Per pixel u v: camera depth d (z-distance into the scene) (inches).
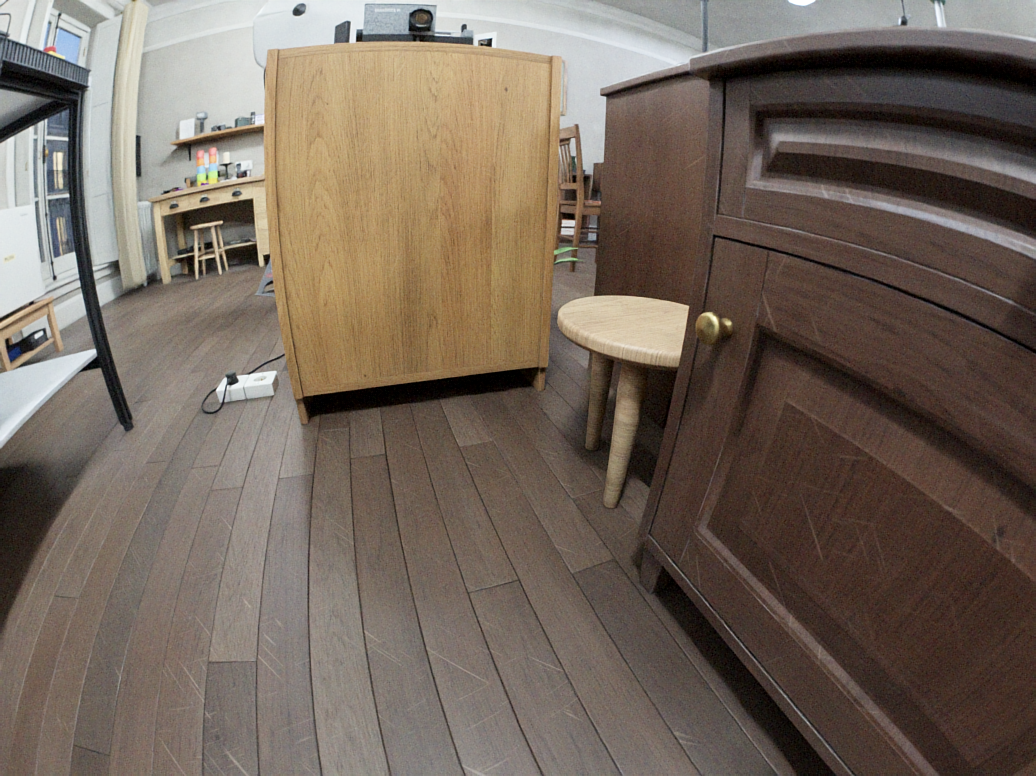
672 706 13.54
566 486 28.04
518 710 13.83
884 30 4.34
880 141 6.24
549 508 25.98
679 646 16.49
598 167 157.62
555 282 89.45
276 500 24.67
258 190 107.24
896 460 7.29
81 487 21.14
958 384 5.54
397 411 36.63
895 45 4.31
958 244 5.04
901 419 7.28
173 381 40.10
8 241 30.53
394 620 17.73
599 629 17.73
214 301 76.68
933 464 6.30
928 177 5.35
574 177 164.60
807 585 9.83
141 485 23.32
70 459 23.75
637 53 146.90
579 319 23.51
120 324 64.05
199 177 102.37
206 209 117.82
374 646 16.21
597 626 17.90
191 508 22.45
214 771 8.35
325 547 21.60
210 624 15.12
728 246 11.97
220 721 10.64
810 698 8.82
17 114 11.25
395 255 30.83
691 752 11.33
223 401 34.57
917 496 6.60
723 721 12.40
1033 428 3.64
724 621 13.45
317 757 10.58
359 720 12.61
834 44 5.76
